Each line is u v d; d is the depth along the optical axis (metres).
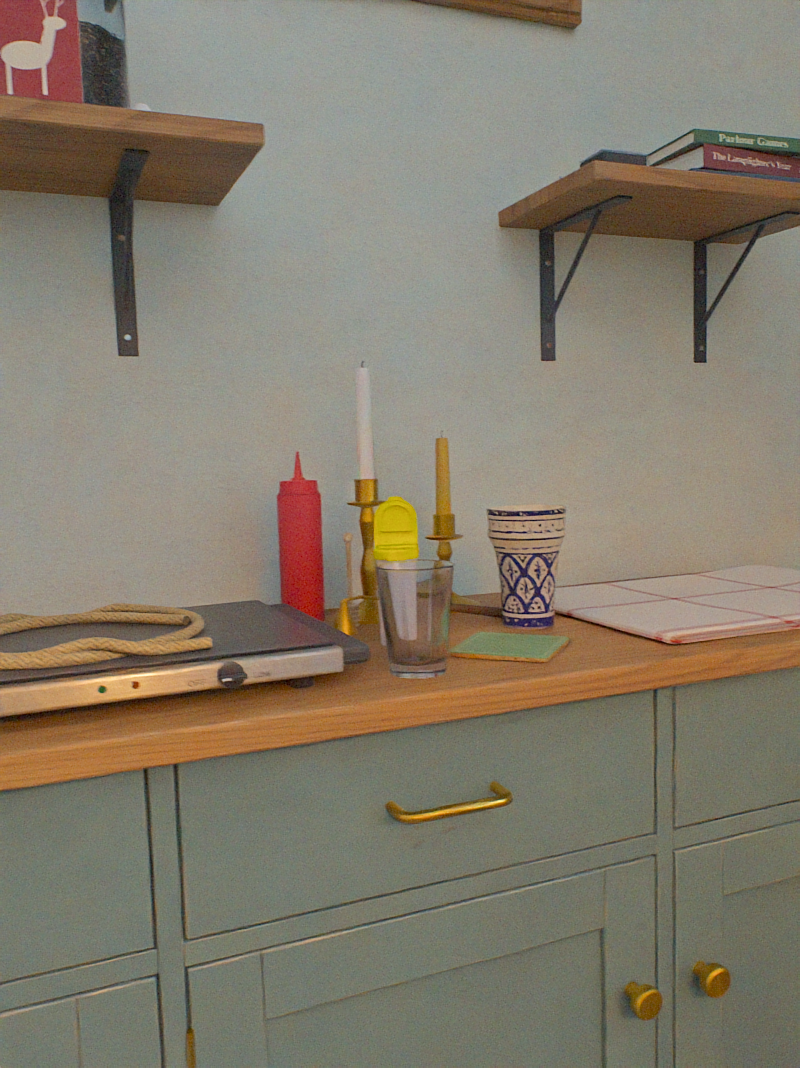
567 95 1.280
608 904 0.867
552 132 1.275
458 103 1.218
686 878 0.902
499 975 0.834
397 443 1.221
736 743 0.913
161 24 1.066
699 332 1.394
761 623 0.943
